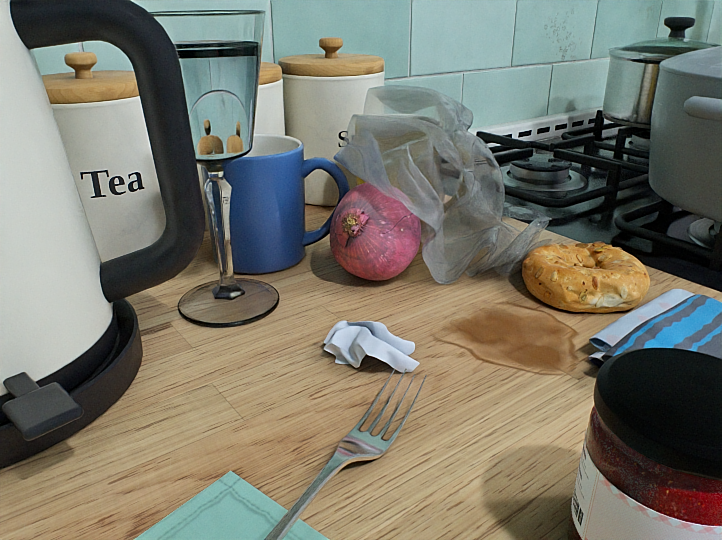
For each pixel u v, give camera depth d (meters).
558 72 0.968
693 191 0.500
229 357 0.373
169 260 0.343
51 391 0.273
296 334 0.398
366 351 0.347
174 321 0.414
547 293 0.424
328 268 0.492
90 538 0.248
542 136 0.956
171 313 0.424
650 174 0.567
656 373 0.217
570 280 0.415
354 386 0.345
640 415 0.195
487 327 0.403
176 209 0.333
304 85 0.586
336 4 0.693
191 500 0.266
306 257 0.513
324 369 0.361
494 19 0.846
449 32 0.806
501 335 0.394
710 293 0.449
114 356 0.341
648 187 0.723
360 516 0.259
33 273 0.285
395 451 0.296
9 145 0.270
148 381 0.350
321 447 0.299
